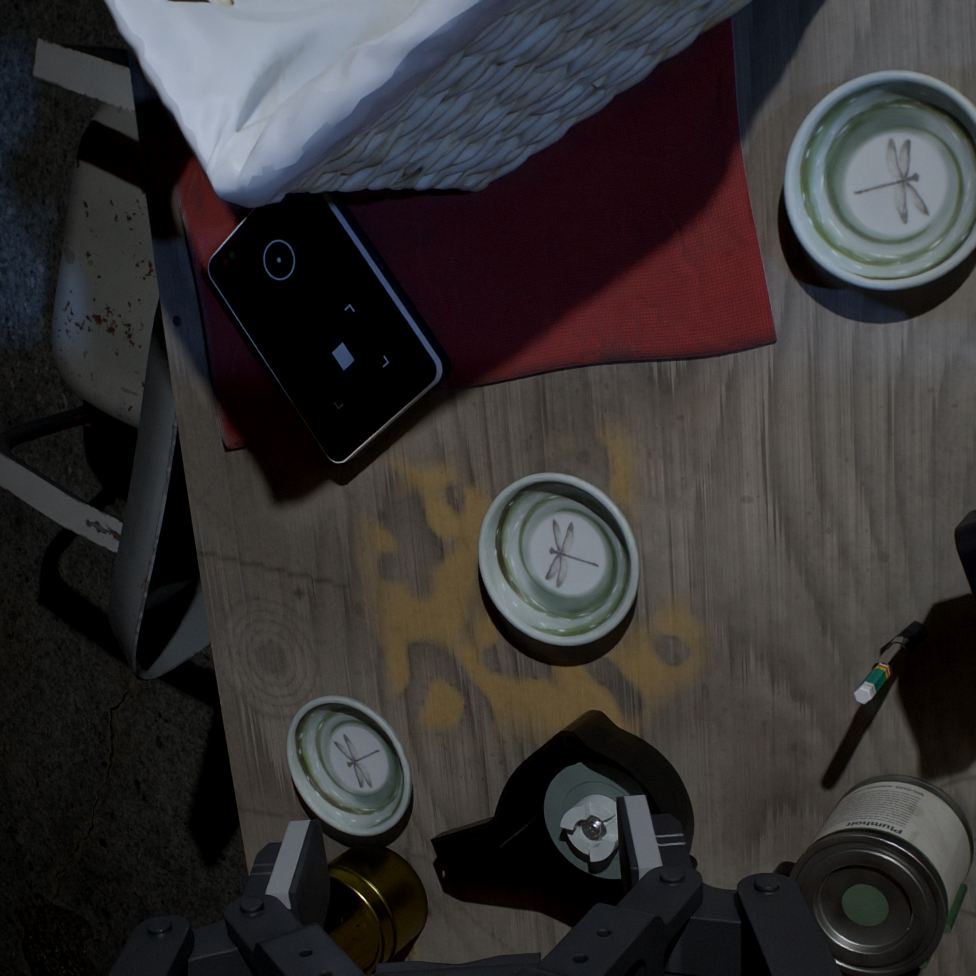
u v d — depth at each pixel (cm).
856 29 53.0
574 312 64.2
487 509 70.8
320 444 72.6
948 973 64.8
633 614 68.1
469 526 71.8
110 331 157.9
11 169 216.6
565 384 66.0
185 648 121.1
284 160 46.2
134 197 149.2
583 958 21.9
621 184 60.8
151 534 99.8
